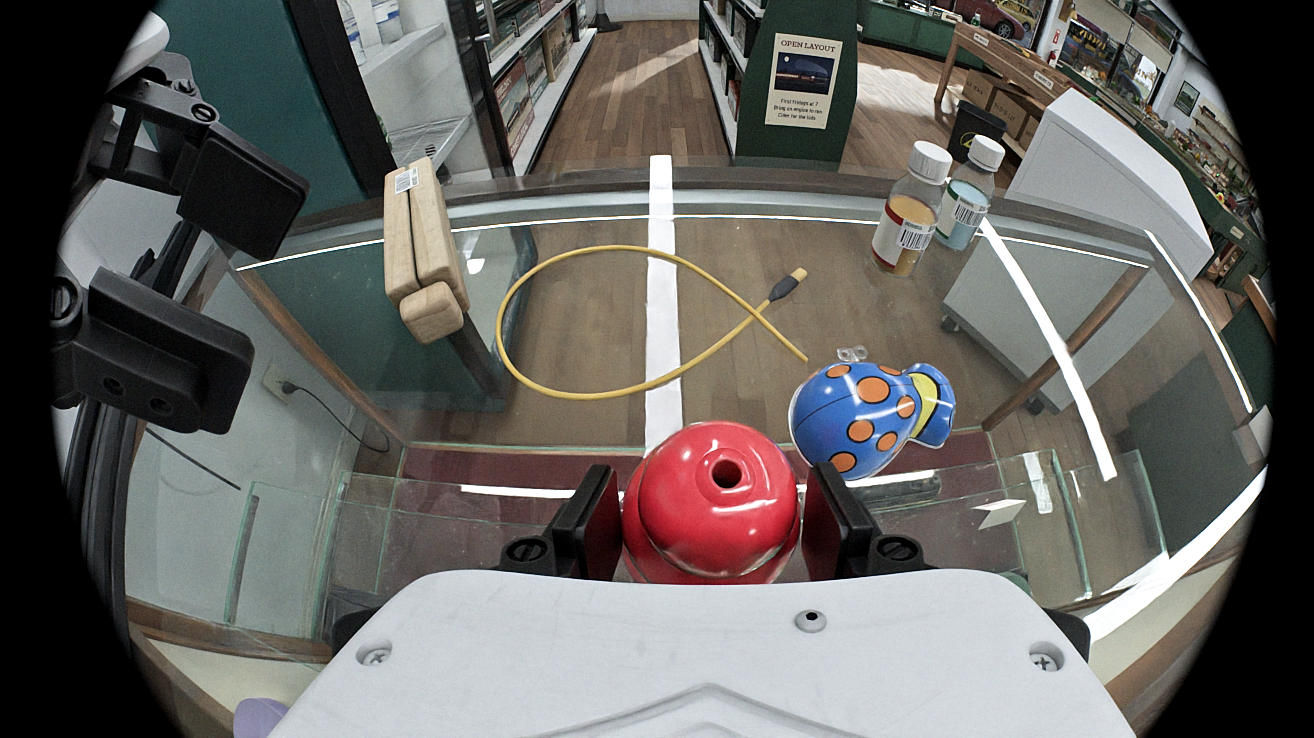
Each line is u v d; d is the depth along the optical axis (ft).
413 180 0.952
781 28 4.540
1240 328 1.572
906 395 0.592
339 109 1.518
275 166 0.263
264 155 0.253
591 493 0.351
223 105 1.258
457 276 0.841
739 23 5.976
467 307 0.857
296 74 1.294
